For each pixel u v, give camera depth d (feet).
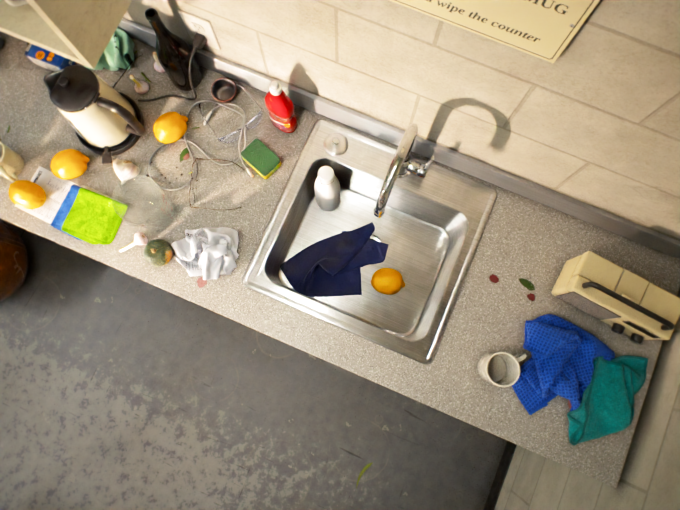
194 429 7.304
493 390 4.513
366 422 7.326
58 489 7.160
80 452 7.247
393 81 3.947
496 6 2.729
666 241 4.490
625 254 4.730
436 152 4.701
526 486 6.178
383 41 3.518
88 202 4.722
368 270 5.262
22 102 4.984
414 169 4.645
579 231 4.768
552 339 4.408
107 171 4.862
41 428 7.303
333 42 3.782
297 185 4.833
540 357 4.436
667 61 2.672
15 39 5.102
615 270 4.233
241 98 4.996
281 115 4.557
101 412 7.343
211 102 4.988
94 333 7.541
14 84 5.017
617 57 2.787
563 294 4.434
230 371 7.448
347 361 4.554
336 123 4.952
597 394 4.429
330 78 4.310
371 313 5.185
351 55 3.847
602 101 3.174
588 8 2.498
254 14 3.865
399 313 5.185
